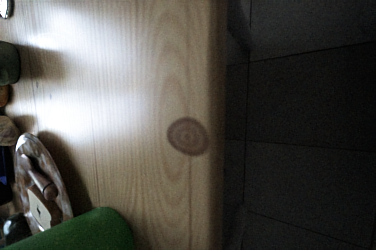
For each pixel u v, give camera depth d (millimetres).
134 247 139
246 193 690
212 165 89
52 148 219
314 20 507
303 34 526
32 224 280
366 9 446
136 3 105
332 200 534
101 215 138
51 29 178
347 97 486
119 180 139
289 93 565
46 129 223
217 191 94
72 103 171
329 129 518
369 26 446
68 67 167
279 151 603
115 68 124
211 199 92
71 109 174
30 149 236
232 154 704
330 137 519
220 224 104
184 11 87
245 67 634
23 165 270
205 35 82
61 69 176
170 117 100
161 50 98
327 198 541
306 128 550
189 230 102
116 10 116
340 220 529
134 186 129
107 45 127
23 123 283
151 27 100
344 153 505
